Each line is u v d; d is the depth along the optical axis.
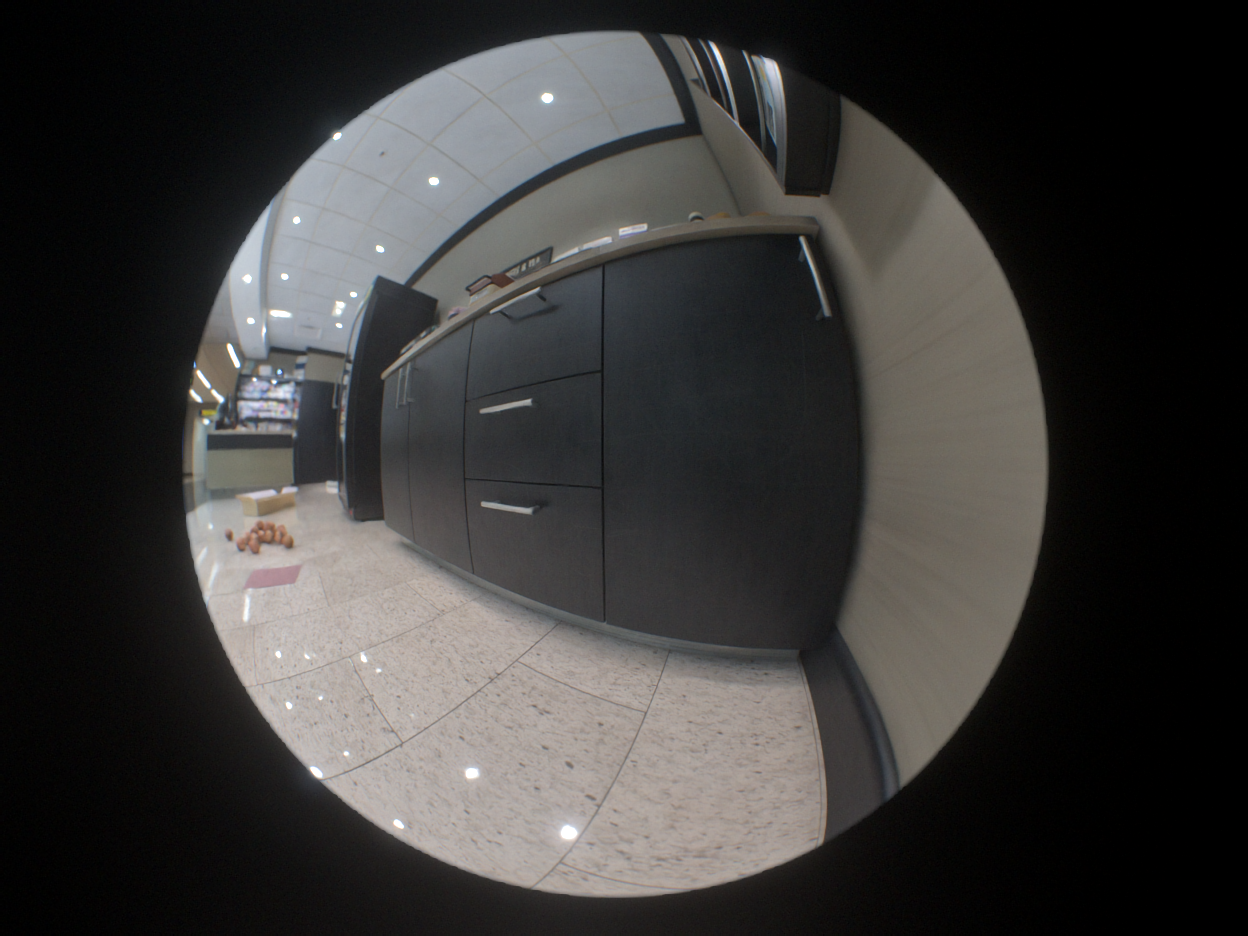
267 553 0.436
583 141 0.924
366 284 1.865
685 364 0.388
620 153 1.006
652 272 0.401
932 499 0.135
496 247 1.459
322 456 3.132
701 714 0.297
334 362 3.153
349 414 1.153
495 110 0.485
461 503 0.638
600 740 0.257
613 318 0.436
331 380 3.166
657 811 0.126
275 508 0.970
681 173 0.870
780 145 0.132
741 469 0.359
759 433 0.346
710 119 0.458
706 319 0.369
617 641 0.527
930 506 0.137
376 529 1.166
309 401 2.752
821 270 0.275
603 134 0.866
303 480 2.710
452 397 0.650
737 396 0.357
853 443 0.284
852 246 0.191
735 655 0.427
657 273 0.397
